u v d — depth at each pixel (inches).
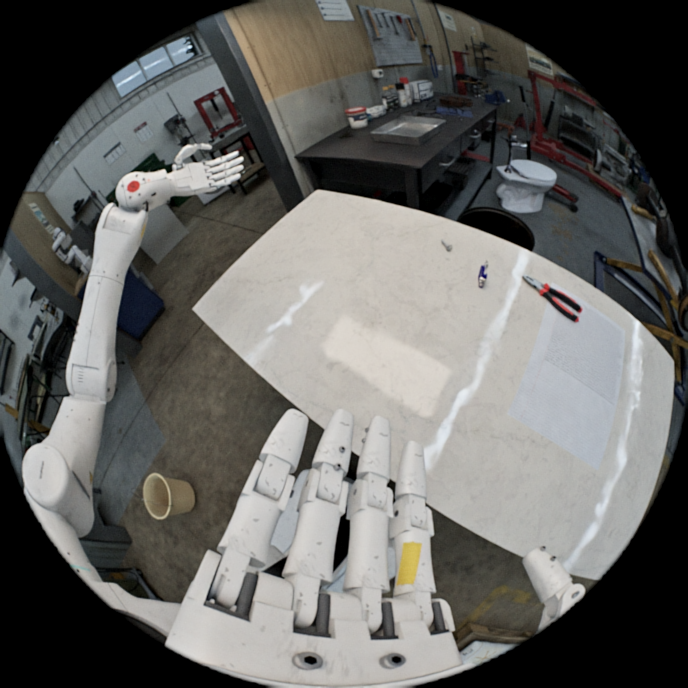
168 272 100.44
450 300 23.22
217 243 98.53
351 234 31.10
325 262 29.65
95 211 104.78
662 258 19.35
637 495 7.67
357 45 30.69
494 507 14.18
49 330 49.80
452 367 20.21
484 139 100.39
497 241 25.31
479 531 13.61
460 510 14.85
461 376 19.65
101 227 11.39
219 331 28.70
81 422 8.84
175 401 64.25
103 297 12.30
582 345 17.37
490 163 73.49
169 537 44.53
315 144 42.83
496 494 14.61
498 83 92.06
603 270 49.62
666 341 30.52
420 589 2.06
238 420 56.86
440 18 28.88
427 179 35.51
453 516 14.78
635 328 15.39
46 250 42.20
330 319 25.48
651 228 23.07
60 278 46.55
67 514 4.06
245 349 26.37
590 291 19.29
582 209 62.46
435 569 32.69
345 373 22.35
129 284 69.25
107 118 64.76
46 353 45.37
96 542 30.39
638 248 24.19
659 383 11.28
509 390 17.98
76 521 4.54
